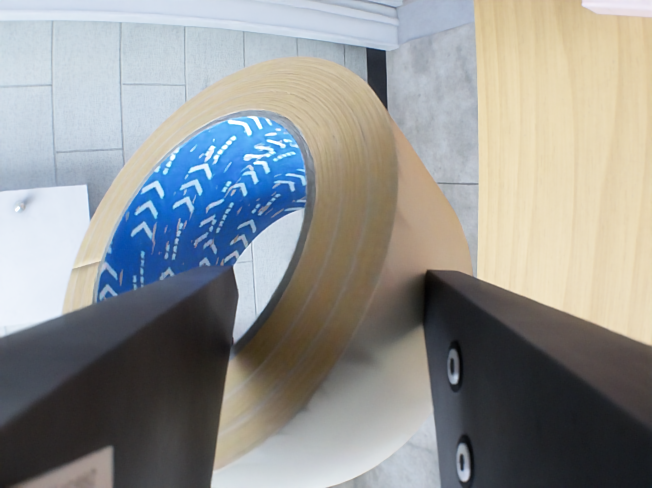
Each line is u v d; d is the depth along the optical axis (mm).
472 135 1515
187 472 60
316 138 106
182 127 145
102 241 142
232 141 141
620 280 329
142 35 1325
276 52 1577
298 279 90
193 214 159
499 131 414
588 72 330
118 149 1338
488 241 441
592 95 331
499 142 416
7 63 1122
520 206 405
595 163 337
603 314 344
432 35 1601
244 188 161
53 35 1181
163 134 151
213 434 76
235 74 142
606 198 333
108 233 142
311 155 105
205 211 161
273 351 86
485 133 428
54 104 1216
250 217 172
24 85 1160
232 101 135
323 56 1679
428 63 1639
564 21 339
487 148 428
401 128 1810
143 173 146
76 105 1251
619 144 318
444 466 73
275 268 1680
